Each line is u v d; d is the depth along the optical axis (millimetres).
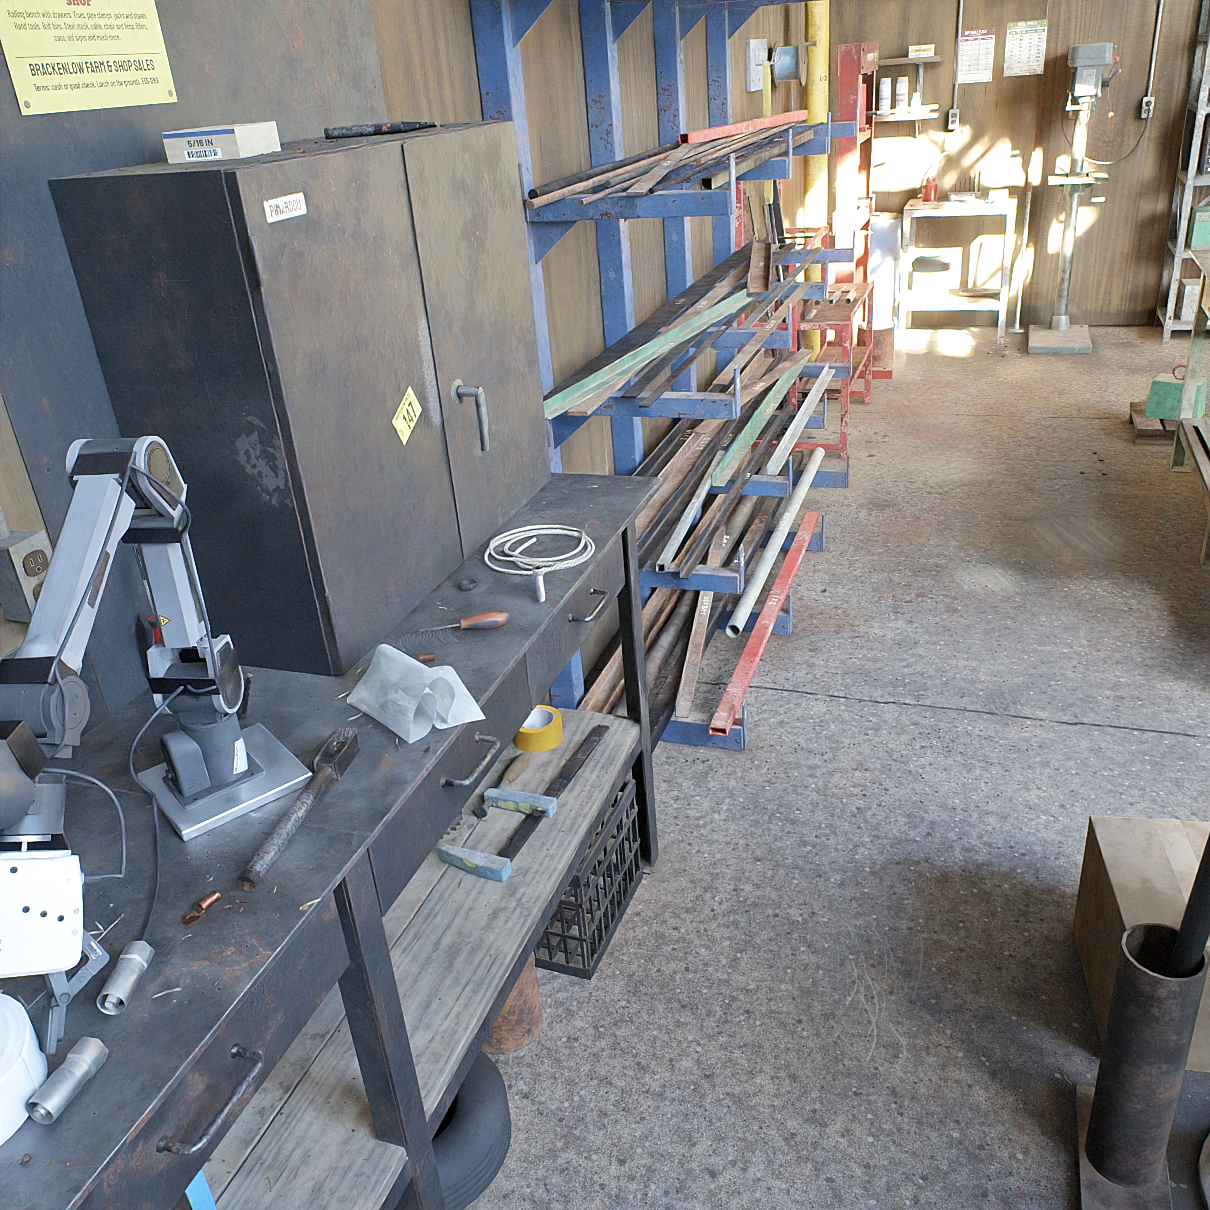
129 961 1026
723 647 3452
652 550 2866
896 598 3663
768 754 2909
